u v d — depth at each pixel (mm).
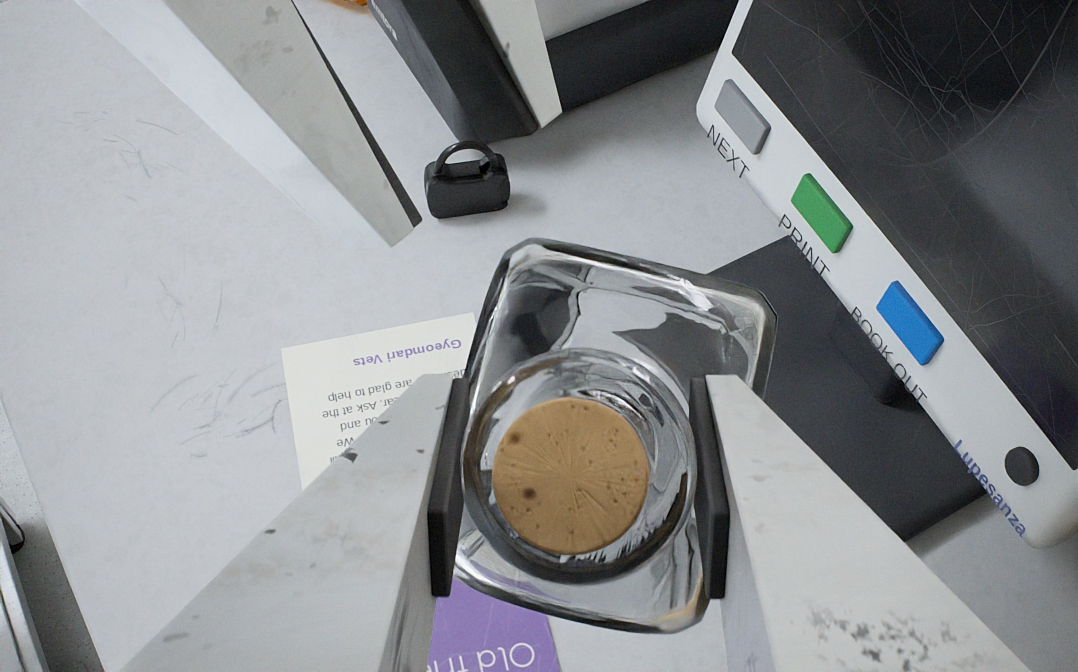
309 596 117
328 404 660
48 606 1542
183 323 686
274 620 113
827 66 559
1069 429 496
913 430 635
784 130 597
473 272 702
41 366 672
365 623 113
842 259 587
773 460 144
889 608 114
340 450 647
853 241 578
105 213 723
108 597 607
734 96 614
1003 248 502
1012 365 514
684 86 770
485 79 168
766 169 615
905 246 548
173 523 627
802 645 109
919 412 640
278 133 149
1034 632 598
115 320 687
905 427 636
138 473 641
